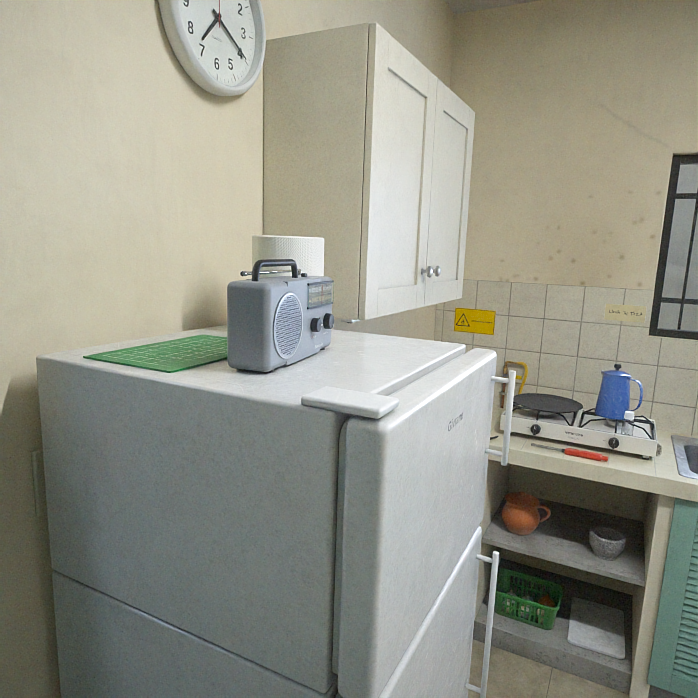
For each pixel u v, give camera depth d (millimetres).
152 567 792
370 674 641
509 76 2423
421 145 1523
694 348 2250
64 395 828
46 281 901
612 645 2175
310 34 1260
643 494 2422
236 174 1290
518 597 2284
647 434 2006
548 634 2243
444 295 1844
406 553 694
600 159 2307
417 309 2504
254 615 712
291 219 1357
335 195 1291
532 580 2437
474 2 2364
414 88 1424
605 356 2411
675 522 1864
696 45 2100
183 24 1041
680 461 1989
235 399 672
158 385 731
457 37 2501
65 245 923
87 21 913
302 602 671
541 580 2419
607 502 2497
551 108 2365
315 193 1315
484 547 2331
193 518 738
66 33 883
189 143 1146
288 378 755
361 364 863
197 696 789
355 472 607
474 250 2608
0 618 897
